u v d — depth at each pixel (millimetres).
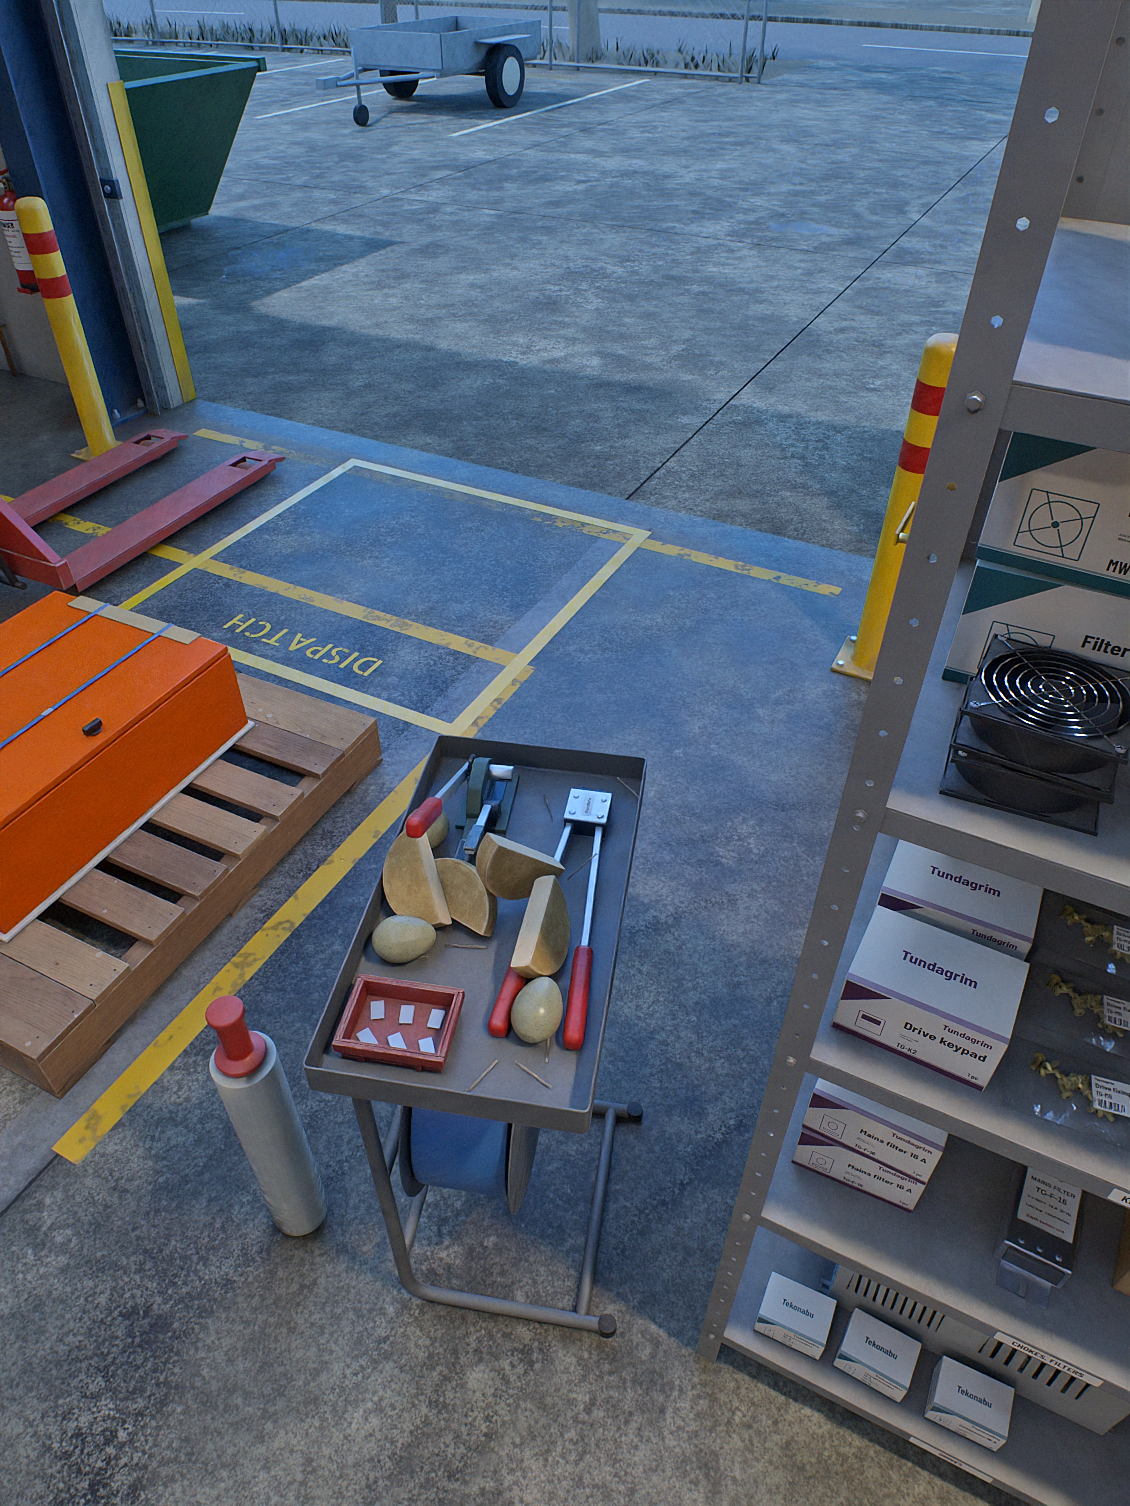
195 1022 2126
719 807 2633
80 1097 1991
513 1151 1390
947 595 659
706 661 3131
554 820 1436
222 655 2466
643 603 3385
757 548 3672
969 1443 1441
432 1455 1531
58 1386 1598
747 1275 1623
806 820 2597
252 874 2365
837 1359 1499
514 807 1456
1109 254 772
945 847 786
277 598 3405
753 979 2216
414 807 1417
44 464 4213
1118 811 785
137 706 2284
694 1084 2020
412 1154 1427
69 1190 1846
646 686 3032
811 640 3221
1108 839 762
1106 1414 1404
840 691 3016
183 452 4299
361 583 3480
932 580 658
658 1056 2069
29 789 2072
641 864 2478
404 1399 1590
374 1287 1721
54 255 3743
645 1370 1623
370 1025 1169
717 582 3490
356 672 3083
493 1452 1535
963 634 882
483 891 1265
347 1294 1712
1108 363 586
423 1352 1643
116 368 4502
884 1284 1229
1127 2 762
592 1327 1655
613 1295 1712
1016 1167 1300
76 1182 1858
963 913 1061
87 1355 1634
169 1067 2044
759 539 3724
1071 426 565
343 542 3699
